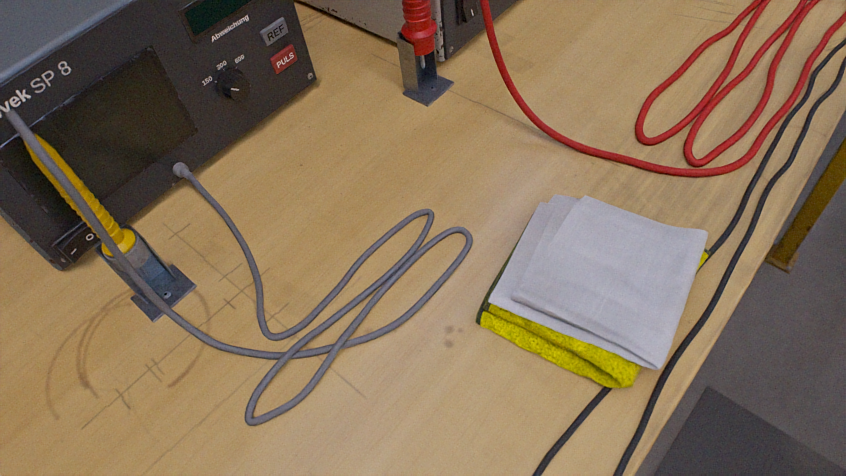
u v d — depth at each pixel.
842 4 0.563
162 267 0.445
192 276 0.444
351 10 0.599
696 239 0.393
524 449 0.340
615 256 0.389
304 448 0.355
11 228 0.498
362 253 0.439
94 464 0.362
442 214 0.454
